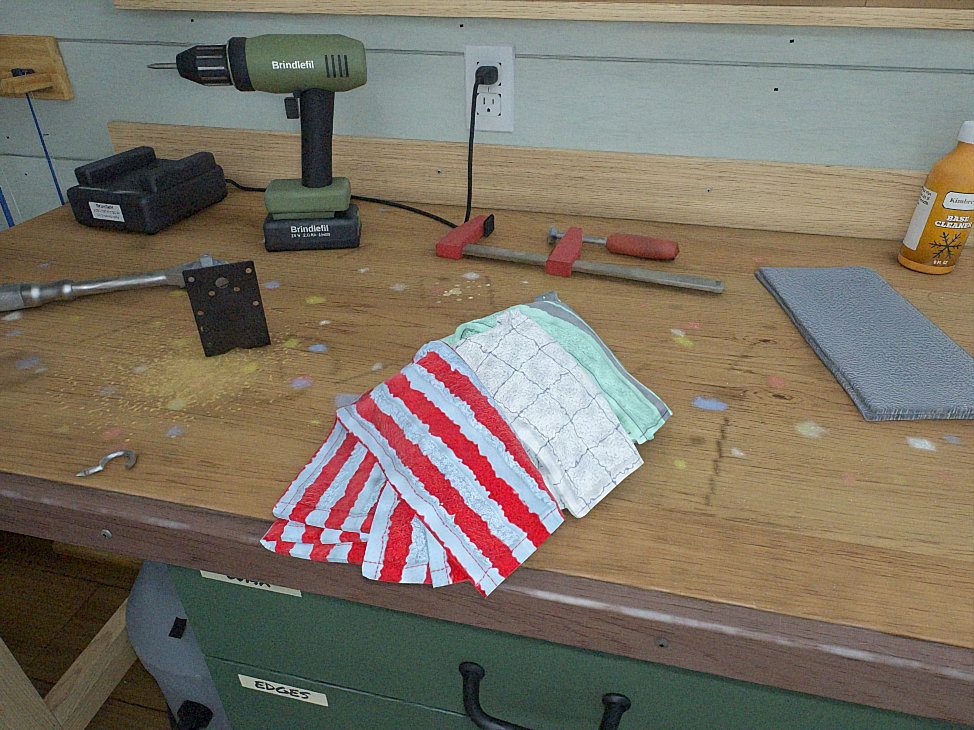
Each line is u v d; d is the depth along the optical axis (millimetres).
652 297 711
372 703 554
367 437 440
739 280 749
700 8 757
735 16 754
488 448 404
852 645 355
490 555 382
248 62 702
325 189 787
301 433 509
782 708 435
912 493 455
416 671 511
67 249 818
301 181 813
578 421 443
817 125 820
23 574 1493
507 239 852
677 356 608
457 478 398
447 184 948
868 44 763
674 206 892
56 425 516
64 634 1362
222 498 448
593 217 924
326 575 419
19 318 665
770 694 430
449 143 919
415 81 901
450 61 877
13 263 781
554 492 423
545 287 731
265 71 705
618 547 413
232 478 465
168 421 521
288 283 737
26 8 970
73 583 1472
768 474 471
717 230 883
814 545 415
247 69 705
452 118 917
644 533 423
